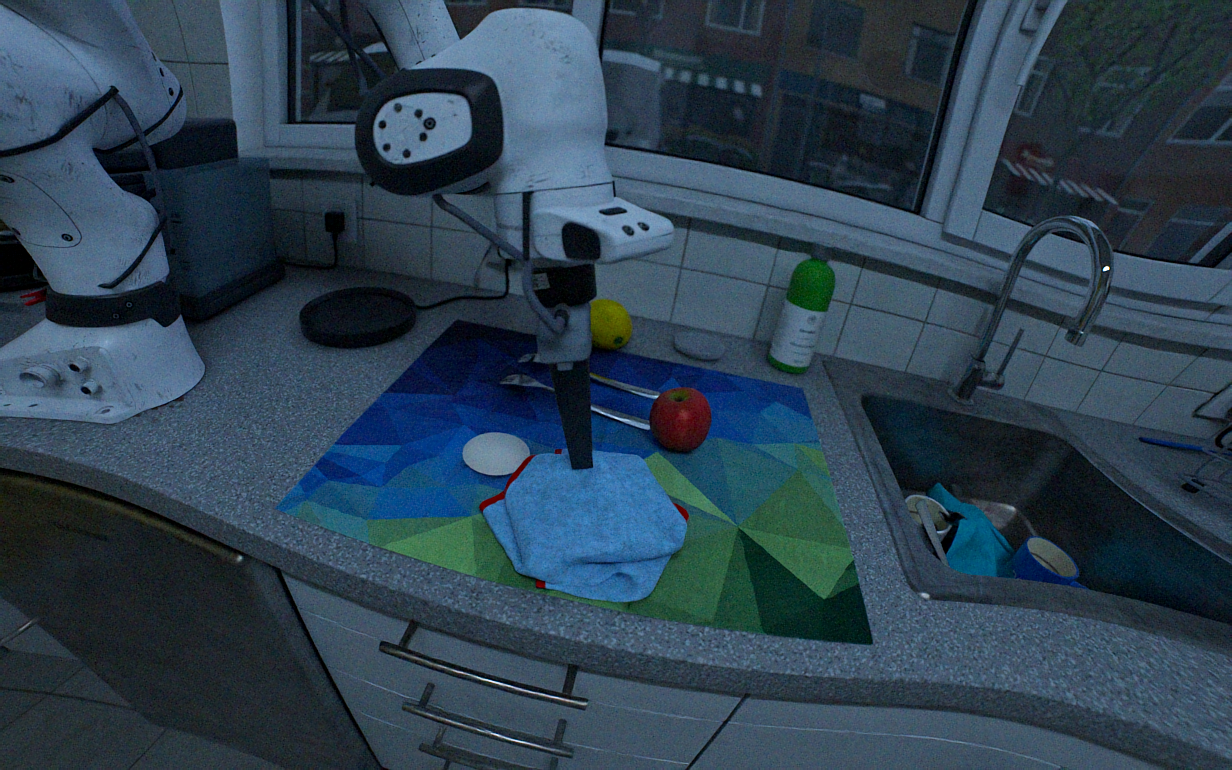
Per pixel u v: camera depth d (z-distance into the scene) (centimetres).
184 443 43.9
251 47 80.9
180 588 47.0
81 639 63.4
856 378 79.2
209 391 52.2
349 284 85.5
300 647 51.1
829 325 84.4
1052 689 32.1
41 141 33.2
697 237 81.5
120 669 67.8
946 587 41.0
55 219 36.5
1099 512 61.9
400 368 63.7
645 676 35.8
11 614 73.5
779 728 45.3
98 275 40.1
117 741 82.7
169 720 78.3
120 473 38.5
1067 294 77.6
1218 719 32.7
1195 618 40.3
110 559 47.6
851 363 83.8
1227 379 74.2
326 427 51.0
